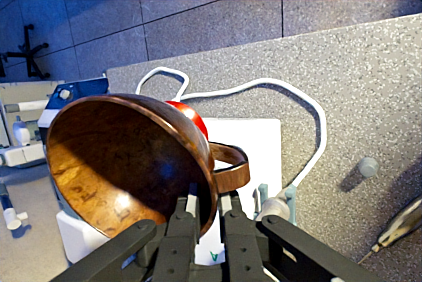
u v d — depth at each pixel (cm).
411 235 34.2
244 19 129.0
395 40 29.9
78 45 222.9
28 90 183.3
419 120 30.6
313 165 39.6
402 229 32.2
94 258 9.7
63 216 51.5
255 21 126.0
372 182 35.3
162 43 165.4
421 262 34.3
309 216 42.2
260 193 30.8
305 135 39.1
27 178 164.4
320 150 37.2
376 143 33.8
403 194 33.5
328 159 38.0
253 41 129.3
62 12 224.2
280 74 38.9
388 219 35.3
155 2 159.9
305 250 9.8
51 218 108.0
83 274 8.9
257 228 12.0
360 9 100.4
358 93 33.5
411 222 31.2
